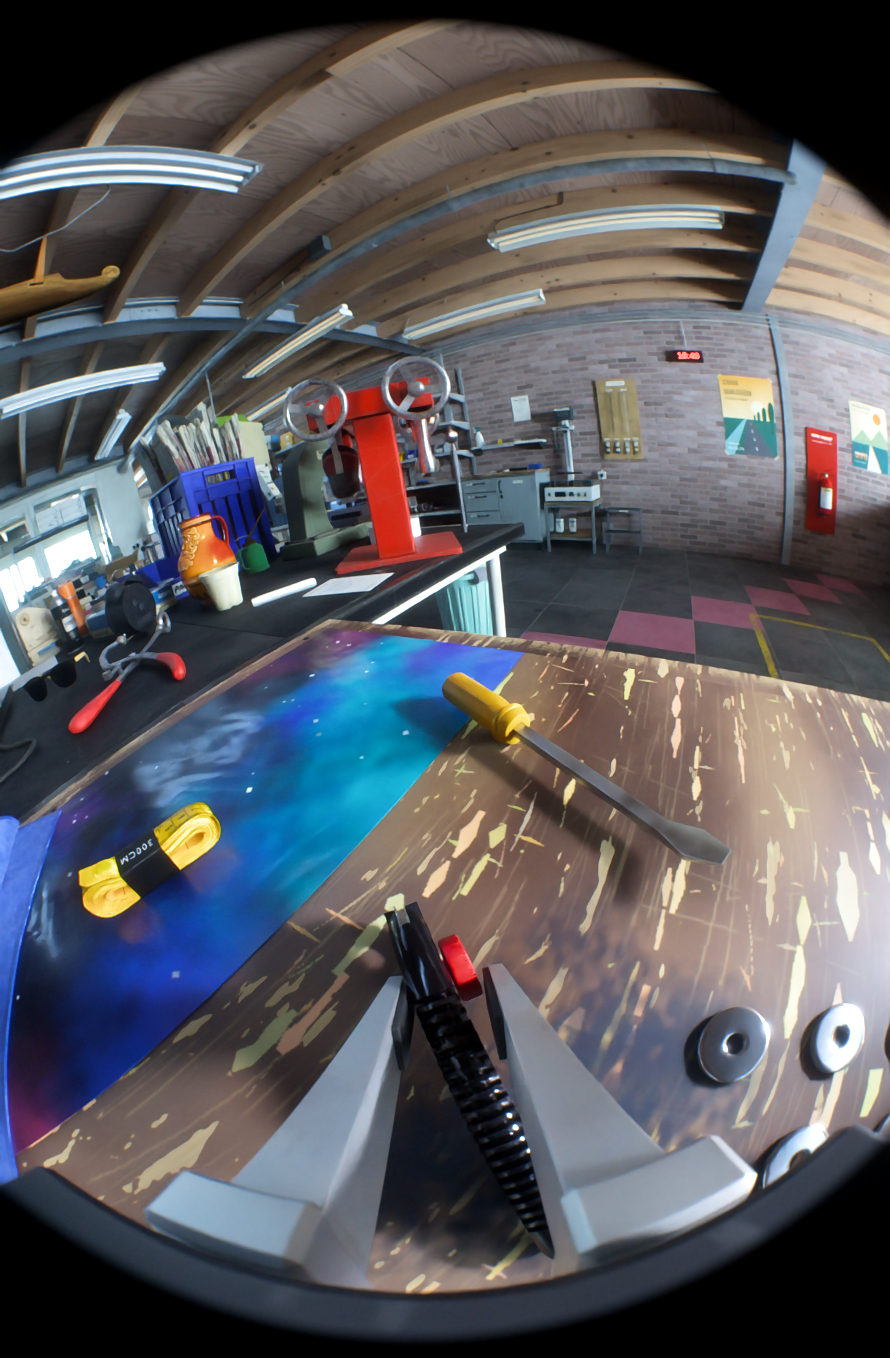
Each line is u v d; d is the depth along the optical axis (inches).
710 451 109.13
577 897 5.50
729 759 7.03
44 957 4.53
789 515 98.95
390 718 11.08
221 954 5.29
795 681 51.53
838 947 2.68
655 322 91.43
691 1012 3.21
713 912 4.41
